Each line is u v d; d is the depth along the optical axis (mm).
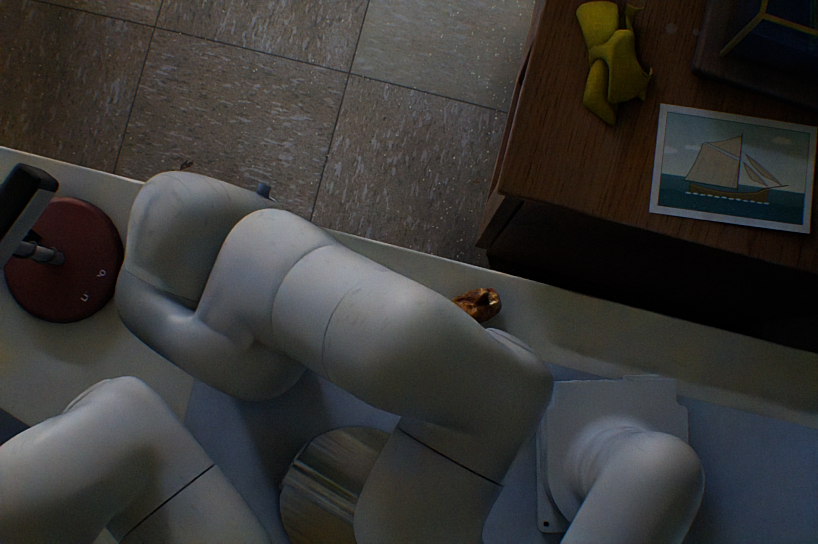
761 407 1263
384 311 800
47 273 1253
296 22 2046
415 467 853
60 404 1266
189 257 934
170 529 813
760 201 1223
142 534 816
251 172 2033
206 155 2035
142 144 2036
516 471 1259
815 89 1208
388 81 2040
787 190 1224
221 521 822
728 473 1256
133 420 817
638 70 1215
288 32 2045
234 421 1263
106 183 1278
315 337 826
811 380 1264
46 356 1268
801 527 1224
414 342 789
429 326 794
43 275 1254
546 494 1253
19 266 1256
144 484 812
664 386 1188
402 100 2038
